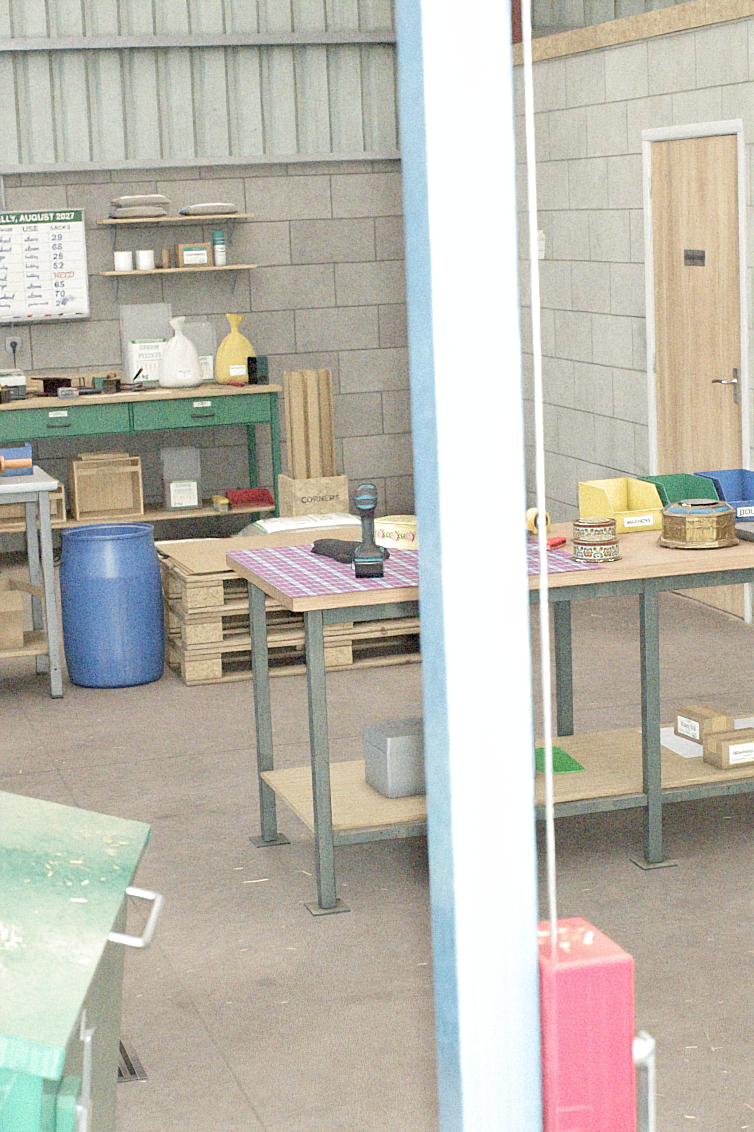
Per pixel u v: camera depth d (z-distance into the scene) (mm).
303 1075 4426
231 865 5880
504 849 1676
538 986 1704
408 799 5684
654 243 9487
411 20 1584
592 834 6026
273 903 5542
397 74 12204
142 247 11594
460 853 1665
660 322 9501
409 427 12194
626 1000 1705
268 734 6022
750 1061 4396
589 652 8441
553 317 10768
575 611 9290
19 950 2178
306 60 12010
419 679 8090
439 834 1698
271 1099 4312
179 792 6646
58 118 11685
